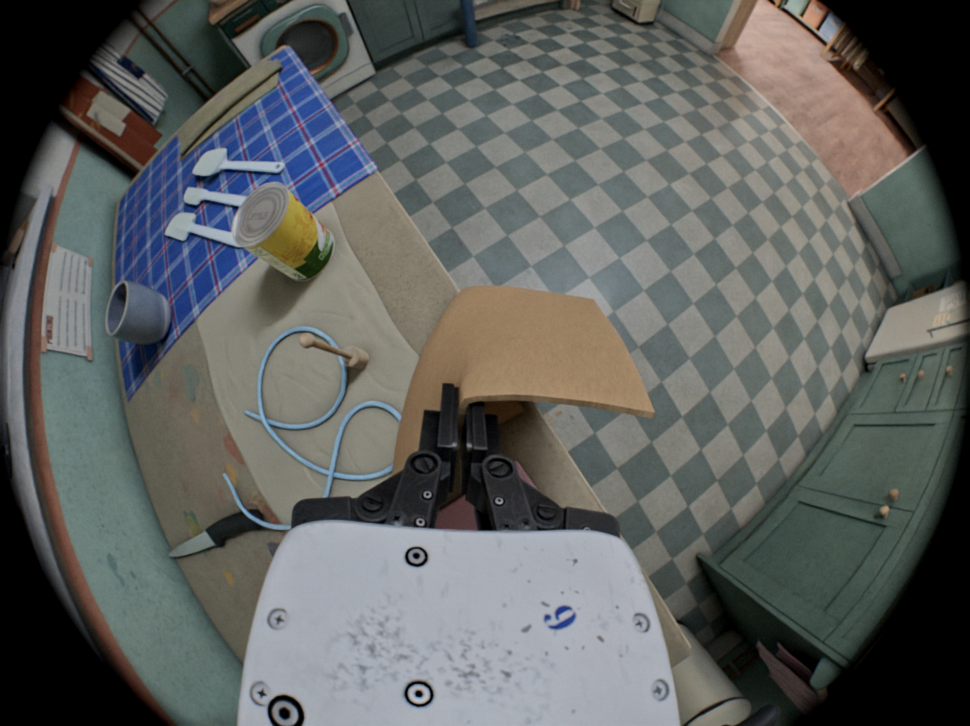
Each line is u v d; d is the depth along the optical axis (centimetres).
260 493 32.5
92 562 17.9
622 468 111.4
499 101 141.7
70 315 29.7
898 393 65.3
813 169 123.1
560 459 30.8
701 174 127.1
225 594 30.6
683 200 125.6
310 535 6.8
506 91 142.8
